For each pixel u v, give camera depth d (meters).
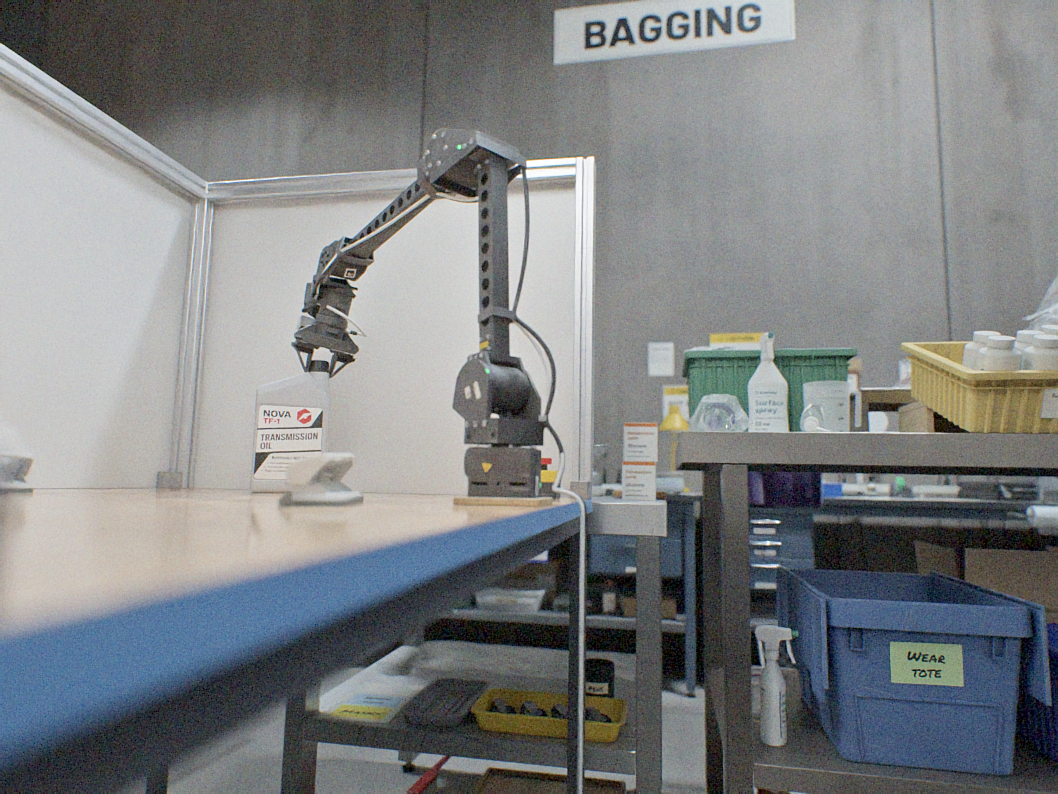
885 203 3.876
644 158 4.187
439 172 1.044
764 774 1.343
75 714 0.159
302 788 1.529
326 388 1.351
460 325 1.539
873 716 1.360
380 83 4.616
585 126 4.289
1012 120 3.798
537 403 0.946
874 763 1.359
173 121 4.911
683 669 3.505
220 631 0.211
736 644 1.381
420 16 4.620
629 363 4.049
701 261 4.040
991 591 1.479
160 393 1.560
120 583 0.191
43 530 0.358
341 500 0.741
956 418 1.427
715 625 2.065
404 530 0.413
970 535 3.584
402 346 1.559
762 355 1.788
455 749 1.467
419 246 1.582
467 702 1.677
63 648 0.156
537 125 4.353
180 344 1.622
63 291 1.305
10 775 0.153
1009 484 3.023
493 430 0.888
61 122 1.302
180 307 1.626
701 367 1.890
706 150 4.117
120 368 1.444
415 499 1.075
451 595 0.483
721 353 1.865
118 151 1.428
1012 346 1.334
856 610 1.357
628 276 4.115
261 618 0.233
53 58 5.202
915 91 3.920
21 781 0.156
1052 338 1.318
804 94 4.043
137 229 1.492
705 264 4.033
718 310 3.985
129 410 1.468
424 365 1.543
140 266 1.500
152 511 0.564
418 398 1.536
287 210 1.659
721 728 1.544
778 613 1.864
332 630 0.306
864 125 3.952
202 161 4.820
